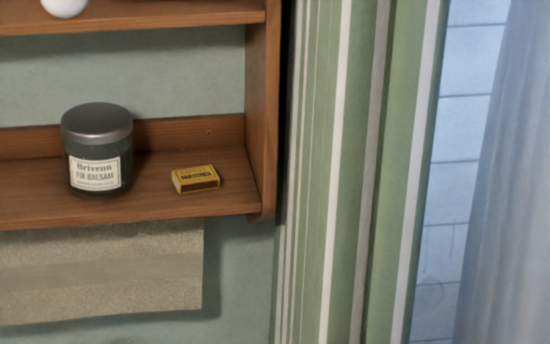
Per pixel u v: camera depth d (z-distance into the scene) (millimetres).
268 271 2035
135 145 1872
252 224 1915
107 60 1815
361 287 1615
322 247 1580
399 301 1576
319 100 1555
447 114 1940
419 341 2144
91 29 1608
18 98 1821
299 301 1770
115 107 1777
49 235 1846
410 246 1540
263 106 1710
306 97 1628
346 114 1479
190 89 1858
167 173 1830
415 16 1398
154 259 1895
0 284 1870
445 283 2094
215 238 1989
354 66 1452
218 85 1862
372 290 1565
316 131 1578
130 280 1906
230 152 1883
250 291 2048
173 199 1774
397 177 1491
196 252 1900
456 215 2033
